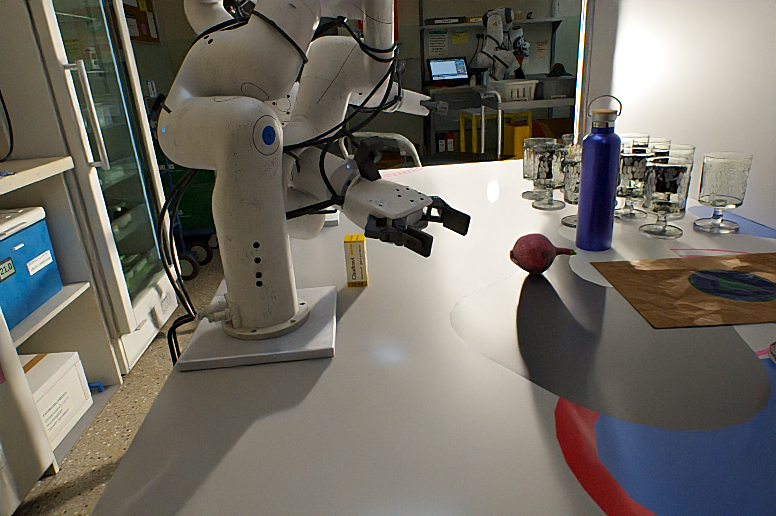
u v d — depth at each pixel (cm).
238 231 66.1
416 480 47.0
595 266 90.3
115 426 179.6
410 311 78.7
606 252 96.6
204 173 336.4
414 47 460.9
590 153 92.0
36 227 169.2
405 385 60.8
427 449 50.7
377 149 74.4
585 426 52.4
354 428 54.2
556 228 111.3
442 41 459.2
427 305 80.2
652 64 138.7
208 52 68.1
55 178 174.5
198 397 61.0
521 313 75.9
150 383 203.5
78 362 185.0
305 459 50.4
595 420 53.2
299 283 91.4
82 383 186.5
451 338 70.4
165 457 51.8
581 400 56.3
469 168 176.3
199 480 48.6
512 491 45.2
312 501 45.4
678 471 46.2
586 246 97.7
